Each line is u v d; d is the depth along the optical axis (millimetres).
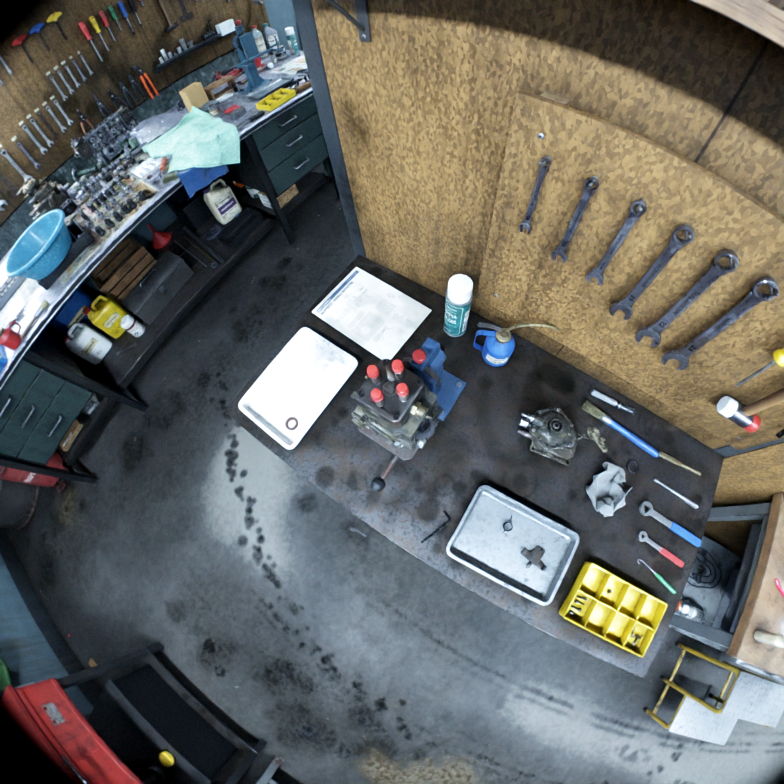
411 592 1401
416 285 995
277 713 1141
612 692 1169
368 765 1050
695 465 772
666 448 794
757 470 722
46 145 1092
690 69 255
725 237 358
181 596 1343
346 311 959
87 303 1595
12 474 1182
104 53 1063
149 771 677
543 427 717
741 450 710
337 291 988
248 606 1350
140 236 1973
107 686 833
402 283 999
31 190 1063
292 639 1298
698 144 318
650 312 546
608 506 693
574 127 371
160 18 1179
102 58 1073
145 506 1517
